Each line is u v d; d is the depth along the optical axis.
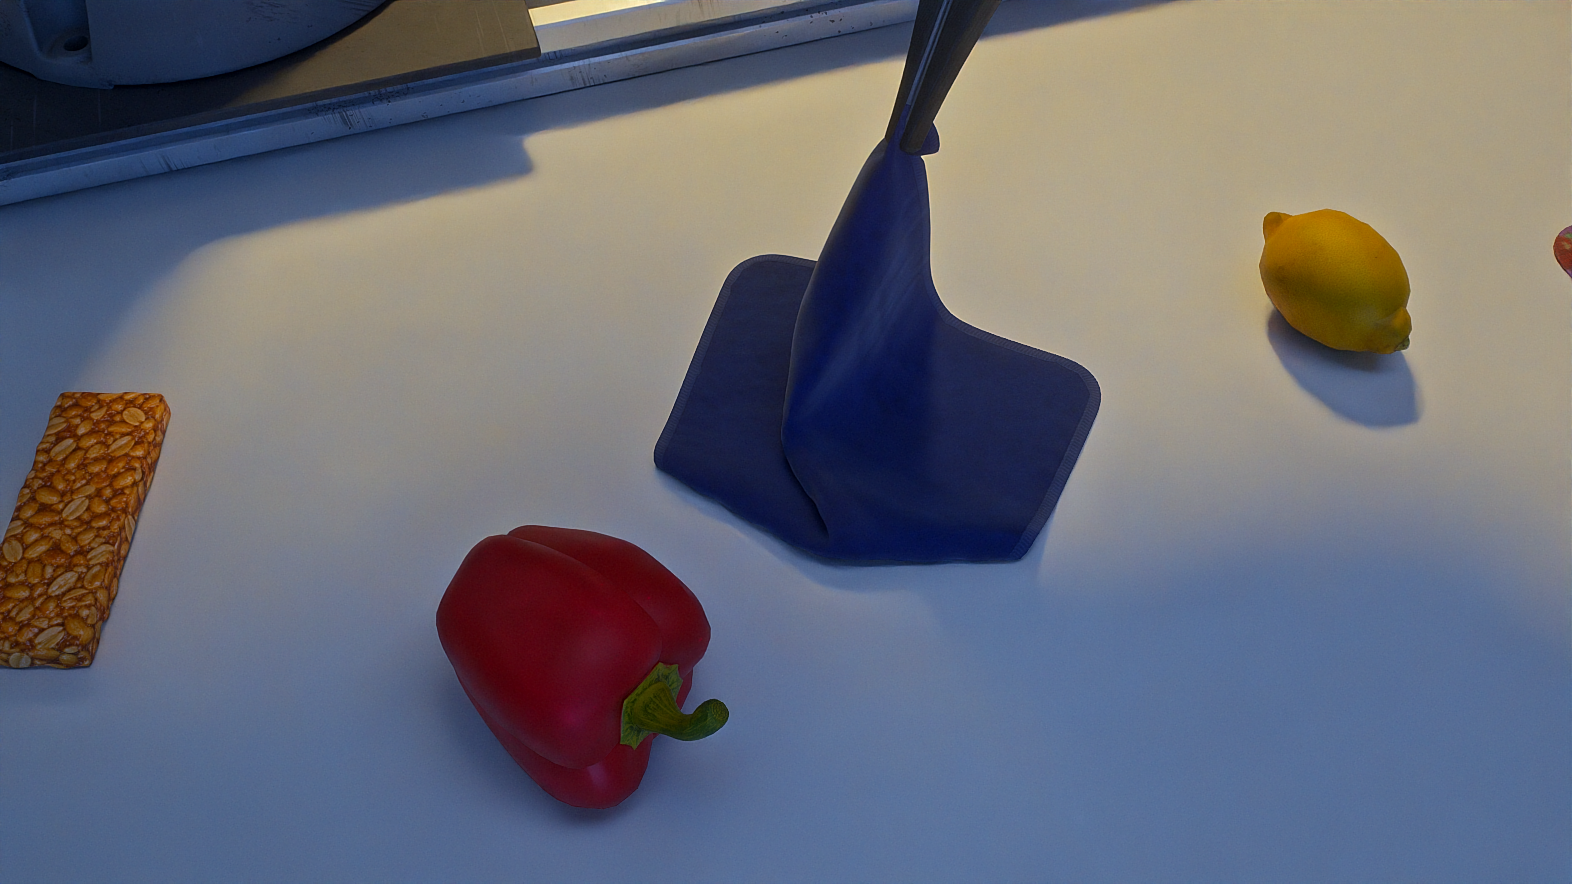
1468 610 0.562
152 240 0.695
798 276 0.671
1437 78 0.746
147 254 0.689
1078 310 0.657
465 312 0.664
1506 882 0.500
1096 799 0.520
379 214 0.702
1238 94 0.741
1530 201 0.692
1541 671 0.546
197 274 0.681
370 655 0.560
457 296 0.670
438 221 0.699
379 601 0.574
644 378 0.639
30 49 0.684
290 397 0.636
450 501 0.602
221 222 0.701
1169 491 0.598
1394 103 0.735
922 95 0.555
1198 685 0.546
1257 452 0.609
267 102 0.681
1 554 0.573
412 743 0.538
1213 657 0.553
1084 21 0.778
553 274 0.677
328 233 0.695
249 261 0.685
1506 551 0.578
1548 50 0.757
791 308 0.660
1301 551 0.580
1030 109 0.738
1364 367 0.635
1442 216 0.688
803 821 0.517
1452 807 0.516
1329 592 0.568
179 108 0.679
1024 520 0.583
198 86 0.688
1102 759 0.529
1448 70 0.749
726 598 0.572
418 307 0.666
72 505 0.586
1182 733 0.534
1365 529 0.585
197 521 0.598
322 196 0.710
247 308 0.668
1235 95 0.741
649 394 0.633
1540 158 0.710
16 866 0.513
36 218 0.705
